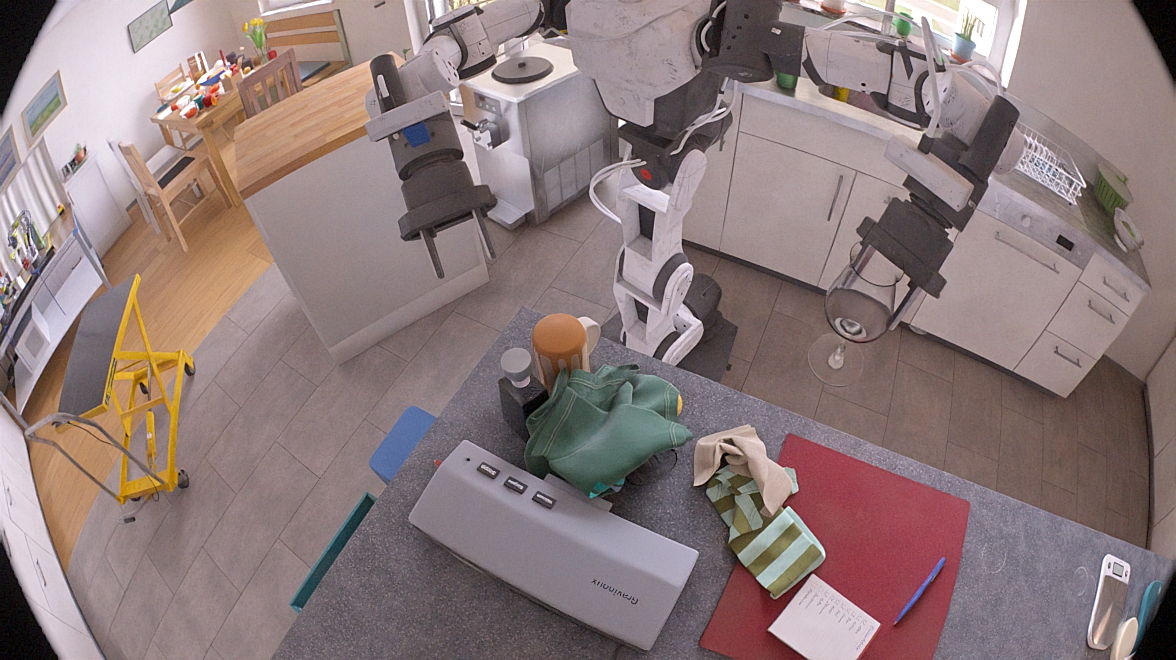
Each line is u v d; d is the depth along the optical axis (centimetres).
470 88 207.4
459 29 75.0
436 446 80.7
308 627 60.3
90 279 223.7
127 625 114.5
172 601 129.7
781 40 67.4
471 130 228.4
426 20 277.5
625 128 107.7
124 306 144.7
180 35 286.0
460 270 214.6
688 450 79.2
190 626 124.8
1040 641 47.6
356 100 160.1
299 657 56.8
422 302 212.3
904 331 204.6
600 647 60.8
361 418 187.2
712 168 193.3
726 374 195.4
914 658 53.4
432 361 203.4
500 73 204.6
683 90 86.1
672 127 95.6
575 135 231.3
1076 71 110.8
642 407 78.7
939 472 72.7
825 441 78.6
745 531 68.1
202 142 369.5
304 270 165.4
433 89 59.5
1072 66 110.9
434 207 59.1
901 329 205.6
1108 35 82.1
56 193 197.1
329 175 149.9
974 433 170.3
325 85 174.9
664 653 59.8
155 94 292.9
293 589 142.8
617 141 258.0
